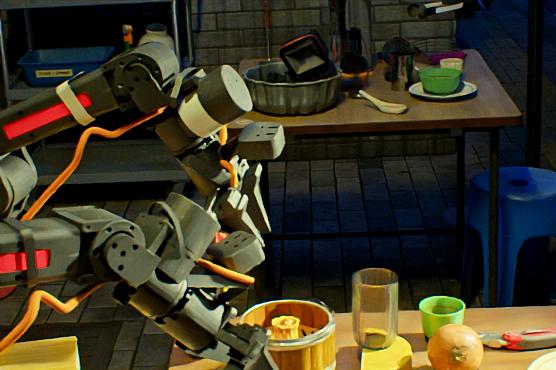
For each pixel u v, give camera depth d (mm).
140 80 1314
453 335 1545
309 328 1557
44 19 4884
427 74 3075
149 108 1323
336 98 2993
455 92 3057
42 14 4877
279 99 2882
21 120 1378
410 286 3720
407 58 3084
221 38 4896
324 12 4851
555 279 3709
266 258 3728
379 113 2909
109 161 4681
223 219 1386
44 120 1371
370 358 1583
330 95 2929
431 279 3761
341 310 3566
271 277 3747
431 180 4719
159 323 1145
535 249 3480
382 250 4020
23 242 1007
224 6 4852
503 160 4928
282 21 4868
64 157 4768
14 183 1409
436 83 2989
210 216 1132
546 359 1575
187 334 1148
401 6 4837
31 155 4743
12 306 3722
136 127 5028
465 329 1555
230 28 4883
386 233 3693
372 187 4675
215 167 1354
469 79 3204
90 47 4671
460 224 3674
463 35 7505
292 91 2864
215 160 1353
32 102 1368
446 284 3714
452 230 3686
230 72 1335
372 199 4534
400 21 4860
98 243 1054
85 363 3308
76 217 1064
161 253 1115
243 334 1144
